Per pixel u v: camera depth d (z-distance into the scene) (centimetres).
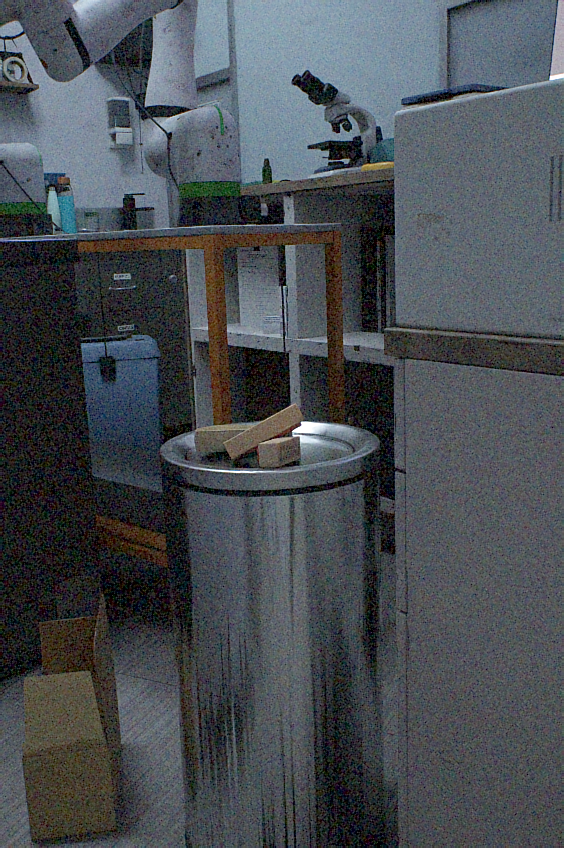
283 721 108.4
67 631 145.6
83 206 386.1
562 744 80.1
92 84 380.5
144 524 200.8
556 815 82.1
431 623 91.7
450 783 93.3
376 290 260.8
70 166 379.7
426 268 85.6
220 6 356.2
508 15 247.2
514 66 248.3
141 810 134.3
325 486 103.6
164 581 225.6
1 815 134.4
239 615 106.0
